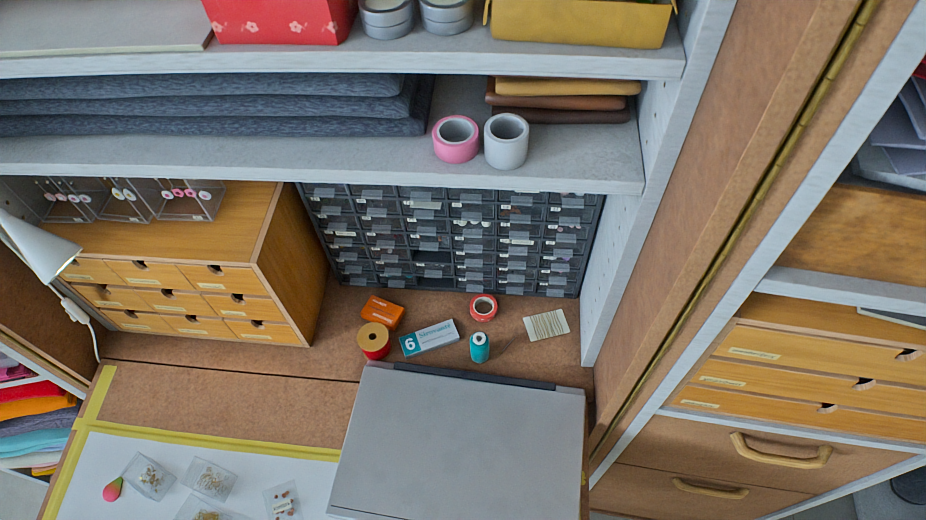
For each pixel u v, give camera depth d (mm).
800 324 474
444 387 785
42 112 524
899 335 462
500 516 684
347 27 396
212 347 863
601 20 362
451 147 481
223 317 807
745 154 315
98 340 864
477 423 754
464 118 500
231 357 852
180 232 685
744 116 315
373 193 716
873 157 357
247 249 665
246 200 709
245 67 410
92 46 408
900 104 344
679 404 671
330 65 402
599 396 749
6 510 1442
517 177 487
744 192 342
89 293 776
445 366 828
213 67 412
